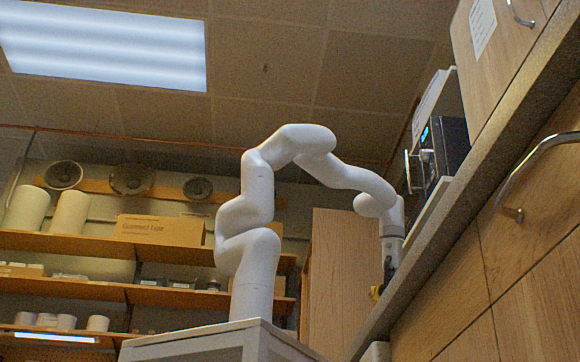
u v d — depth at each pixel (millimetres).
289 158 1418
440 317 918
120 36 2955
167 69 3142
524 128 651
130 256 3076
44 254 3155
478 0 1585
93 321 2737
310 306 2443
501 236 720
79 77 3229
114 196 3418
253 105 3370
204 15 2818
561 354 559
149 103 3397
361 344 1333
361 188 1524
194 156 3835
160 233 2995
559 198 591
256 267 1219
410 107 3317
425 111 2135
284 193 3559
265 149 1430
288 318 3086
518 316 655
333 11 2764
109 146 3782
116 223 3314
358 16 2782
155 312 3028
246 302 1173
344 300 2405
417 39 2885
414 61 3014
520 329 647
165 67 3130
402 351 1118
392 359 1187
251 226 1333
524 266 652
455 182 797
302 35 2900
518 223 673
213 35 2926
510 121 642
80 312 2986
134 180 3421
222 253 1303
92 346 2800
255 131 3574
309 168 1526
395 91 3212
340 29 2853
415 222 1735
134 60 3096
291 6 2749
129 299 2928
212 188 3418
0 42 3030
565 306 560
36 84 3306
